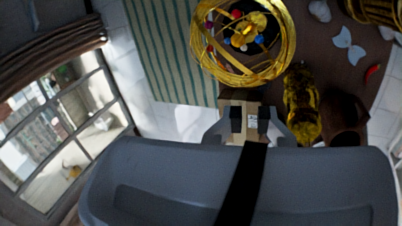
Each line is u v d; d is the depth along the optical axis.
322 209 0.051
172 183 0.082
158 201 0.078
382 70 0.247
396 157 0.708
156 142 0.107
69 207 1.553
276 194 0.065
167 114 2.027
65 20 1.248
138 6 1.252
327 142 0.299
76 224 1.494
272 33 0.313
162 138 2.456
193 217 0.068
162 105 1.964
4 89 0.743
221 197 0.071
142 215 0.072
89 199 0.074
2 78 0.723
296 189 0.063
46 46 1.026
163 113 2.053
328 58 0.333
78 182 1.732
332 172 0.062
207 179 0.080
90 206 0.070
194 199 0.073
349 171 0.058
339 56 0.312
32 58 0.954
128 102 2.287
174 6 1.133
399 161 0.663
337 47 0.302
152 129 2.429
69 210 1.547
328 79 0.364
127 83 2.021
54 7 1.075
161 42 1.408
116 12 1.391
